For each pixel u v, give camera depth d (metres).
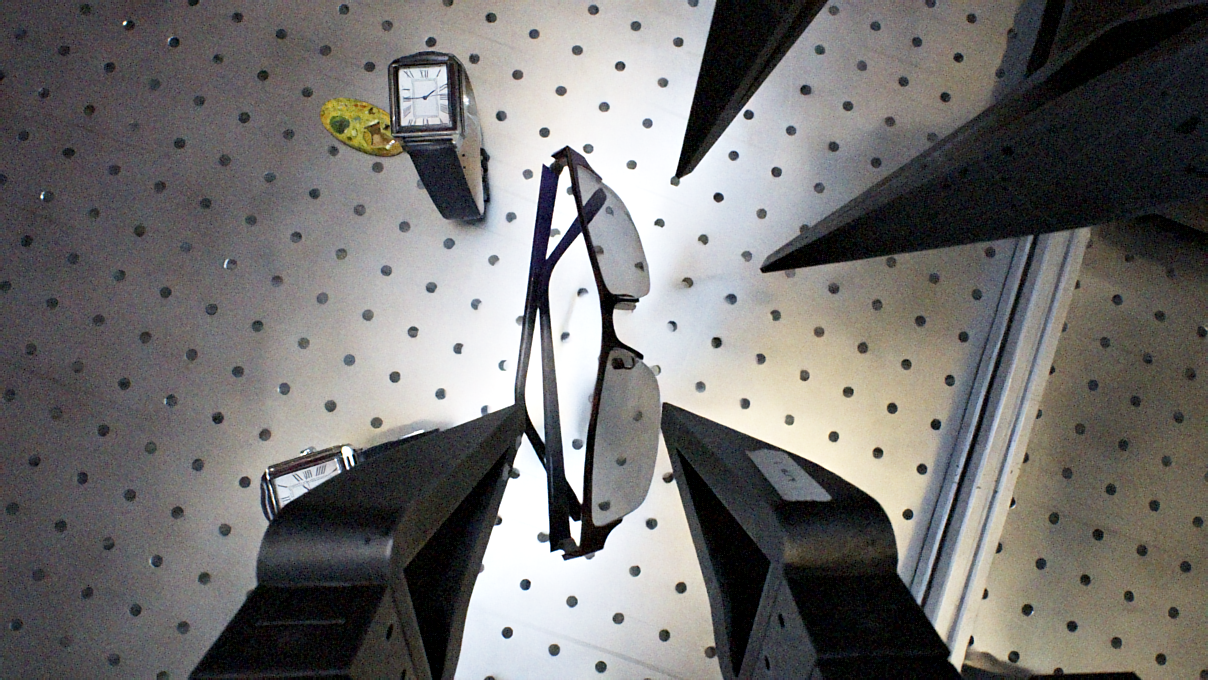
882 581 0.068
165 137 0.229
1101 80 0.059
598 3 0.241
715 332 0.232
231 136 0.230
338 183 0.231
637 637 0.221
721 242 0.235
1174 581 0.232
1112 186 0.060
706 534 0.107
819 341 0.233
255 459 0.221
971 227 0.074
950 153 0.087
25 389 0.219
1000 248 0.240
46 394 0.220
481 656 0.218
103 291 0.224
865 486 0.230
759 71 0.092
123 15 0.232
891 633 0.061
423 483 0.078
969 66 0.246
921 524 0.229
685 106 0.239
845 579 0.068
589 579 0.222
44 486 0.217
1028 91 0.080
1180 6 0.063
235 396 0.222
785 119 0.240
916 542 0.229
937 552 0.220
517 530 0.223
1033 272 0.222
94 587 0.215
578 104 0.237
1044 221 0.067
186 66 0.232
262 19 0.235
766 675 0.075
